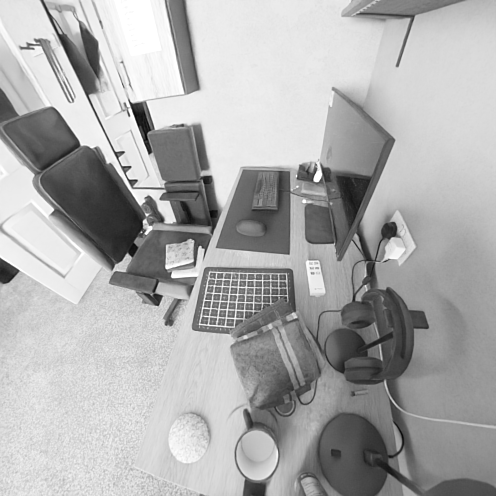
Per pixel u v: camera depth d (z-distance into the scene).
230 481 0.288
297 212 0.816
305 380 0.388
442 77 0.323
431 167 0.372
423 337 0.349
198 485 0.284
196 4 0.584
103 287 1.440
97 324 1.225
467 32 0.254
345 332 0.471
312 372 0.396
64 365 1.022
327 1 0.525
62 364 1.025
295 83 0.754
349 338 0.459
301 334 0.437
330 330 0.488
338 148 0.523
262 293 0.578
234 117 0.918
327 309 0.530
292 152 1.010
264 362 0.401
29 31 0.668
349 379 0.318
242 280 0.613
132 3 0.501
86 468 0.684
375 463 0.260
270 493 0.272
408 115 0.451
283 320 0.472
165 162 1.009
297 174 1.000
